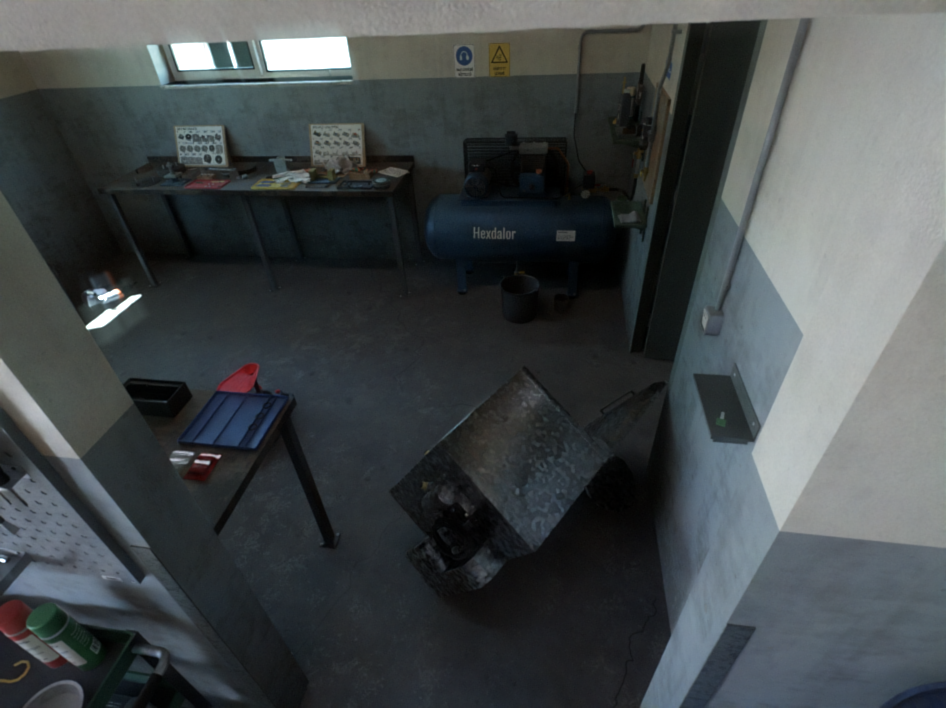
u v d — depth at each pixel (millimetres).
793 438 731
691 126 2506
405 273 4496
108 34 472
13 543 1179
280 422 1852
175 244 4985
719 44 2279
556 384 3252
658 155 2776
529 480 1823
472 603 2185
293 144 4176
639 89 3353
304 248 4780
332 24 438
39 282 850
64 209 4510
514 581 2251
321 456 2880
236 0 439
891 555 752
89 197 4745
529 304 3696
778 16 388
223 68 4040
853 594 826
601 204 3642
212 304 4250
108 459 1005
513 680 1946
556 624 2099
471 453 1788
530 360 3455
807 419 695
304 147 4177
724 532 979
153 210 4783
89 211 4753
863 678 989
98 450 981
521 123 3801
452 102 3786
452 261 4616
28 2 466
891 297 538
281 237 4745
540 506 1791
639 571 2258
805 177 1154
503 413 1916
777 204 1291
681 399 2091
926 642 878
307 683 1969
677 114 2537
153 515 1131
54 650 1293
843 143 1008
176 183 3946
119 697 1500
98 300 4226
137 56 3939
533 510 1773
